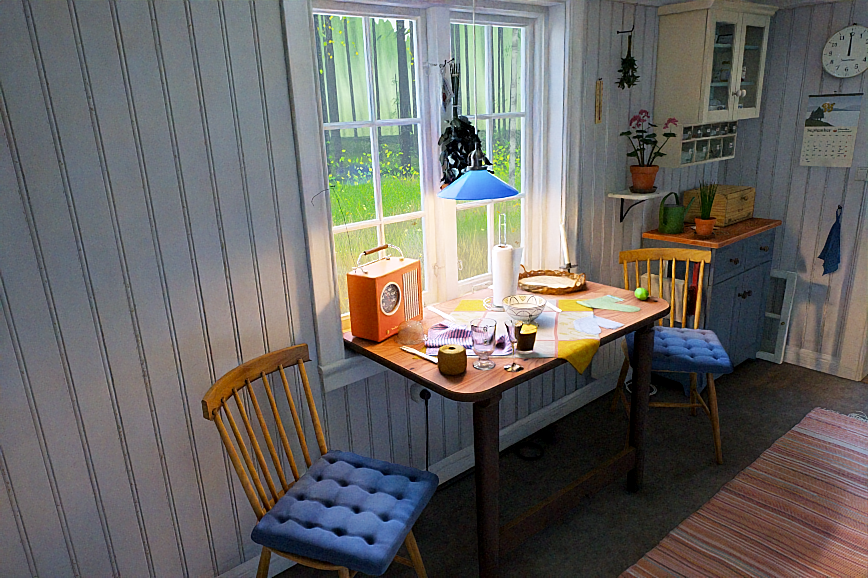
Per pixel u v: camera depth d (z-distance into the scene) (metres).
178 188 1.599
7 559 1.512
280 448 1.970
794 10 3.075
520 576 1.987
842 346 3.243
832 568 1.957
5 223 1.371
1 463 1.461
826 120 3.063
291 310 1.892
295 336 1.920
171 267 1.628
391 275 2.013
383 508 1.570
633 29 2.743
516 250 2.278
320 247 1.897
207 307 1.715
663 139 2.979
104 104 1.450
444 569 2.032
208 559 1.879
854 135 2.985
